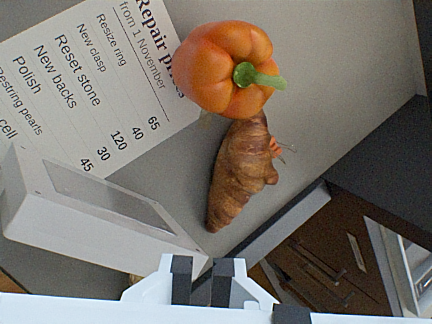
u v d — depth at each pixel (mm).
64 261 402
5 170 318
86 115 365
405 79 569
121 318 129
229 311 137
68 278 410
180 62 345
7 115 333
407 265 616
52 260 395
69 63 344
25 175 277
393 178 488
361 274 748
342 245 736
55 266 399
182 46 353
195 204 459
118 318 129
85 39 344
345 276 829
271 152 440
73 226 271
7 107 331
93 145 378
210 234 484
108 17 347
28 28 320
